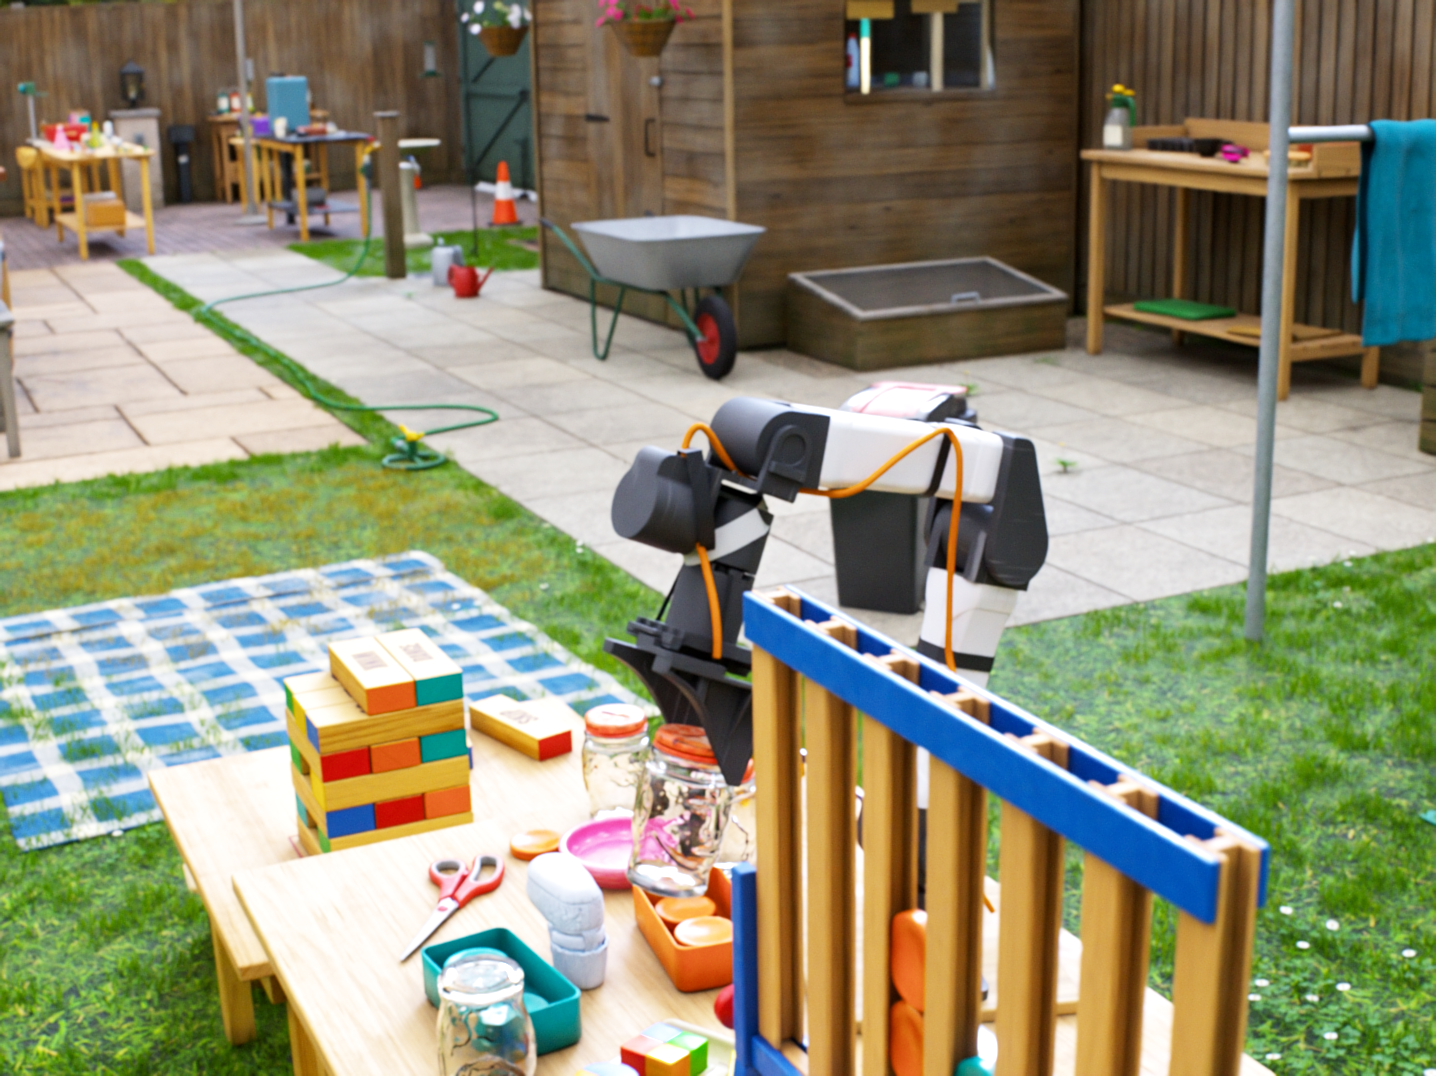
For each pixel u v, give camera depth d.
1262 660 4.068
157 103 16.006
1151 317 7.471
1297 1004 2.637
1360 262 4.171
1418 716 3.714
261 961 1.988
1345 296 7.242
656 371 7.618
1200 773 3.469
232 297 10.145
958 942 0.980
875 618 4.419
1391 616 4.339
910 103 8.108
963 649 1.512
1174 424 6.430
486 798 2.407
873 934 1.045
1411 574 4.661
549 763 2.518
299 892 1.753
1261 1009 2.584
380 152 10.516
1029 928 0.897
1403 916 2.884
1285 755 3.540
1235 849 0.768
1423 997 2.638
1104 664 4.072
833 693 1.037
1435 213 4.133
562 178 9.609
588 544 5.104
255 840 2.290
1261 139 7.379
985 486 1.474
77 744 3.708
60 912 3.003
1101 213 7.608
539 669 4.116
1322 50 7.150
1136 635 4.256
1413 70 6.743
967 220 8.384
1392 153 4.015
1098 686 3.939
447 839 1.865
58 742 3.736
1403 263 4.123
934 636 1.524
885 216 8.187
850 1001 1.123
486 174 16.482
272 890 1.758
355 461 6.166
